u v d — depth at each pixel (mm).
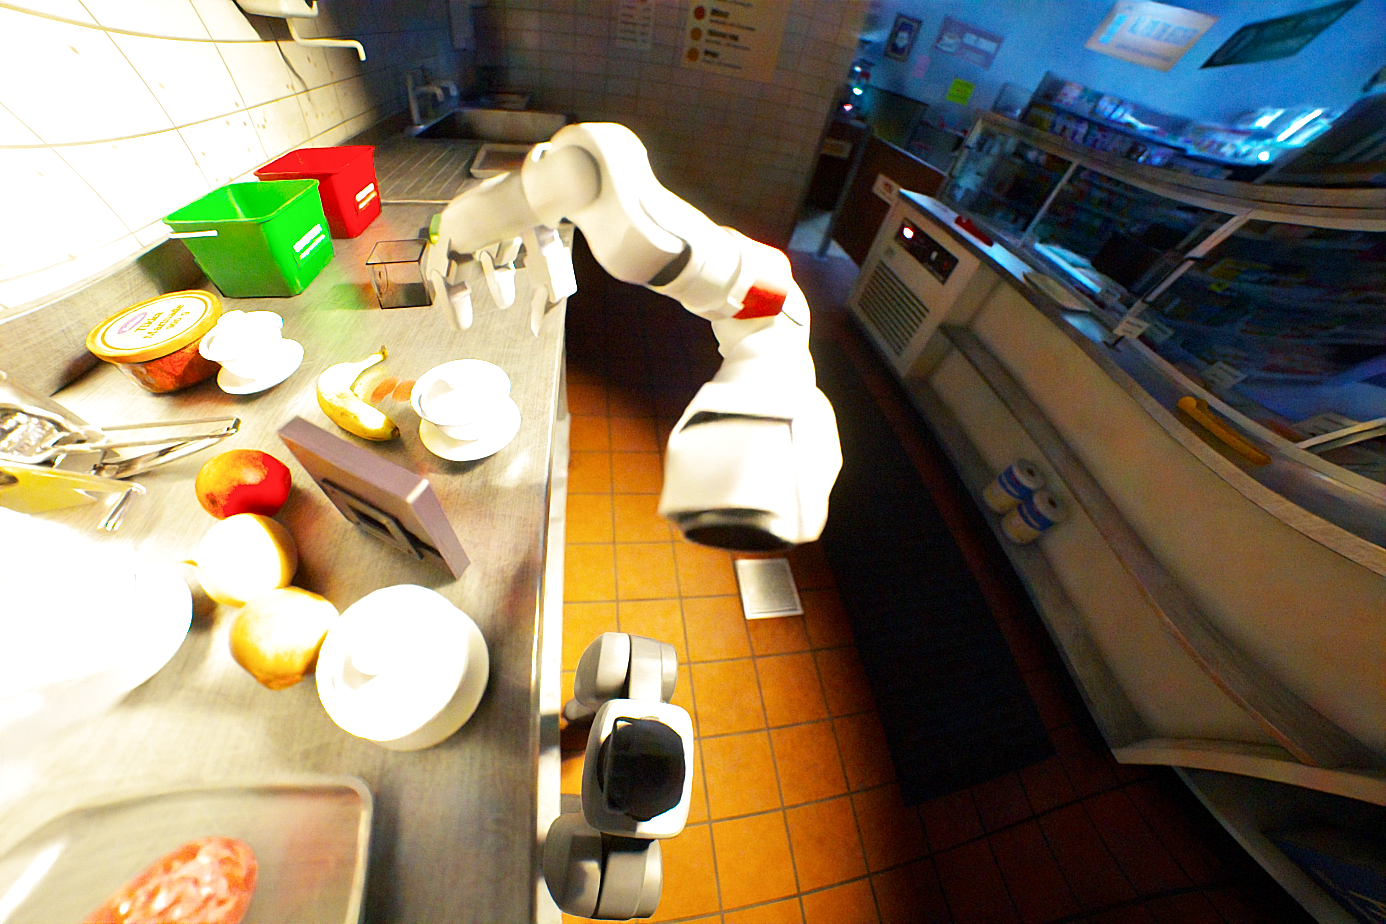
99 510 326
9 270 384
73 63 434
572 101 2302
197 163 576
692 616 1256
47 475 292
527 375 531
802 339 315
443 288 323
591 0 1902
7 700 97
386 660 235
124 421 395
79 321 424
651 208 231
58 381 406
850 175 2726
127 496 319
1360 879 814
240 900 178
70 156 427
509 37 1996
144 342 391
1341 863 824
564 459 1266
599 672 497
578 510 1445
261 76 682
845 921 787
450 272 312
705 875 836
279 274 549
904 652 1245
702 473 191
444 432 406
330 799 231
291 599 256
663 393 1894
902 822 934
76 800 196
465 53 1893
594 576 1299
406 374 505
